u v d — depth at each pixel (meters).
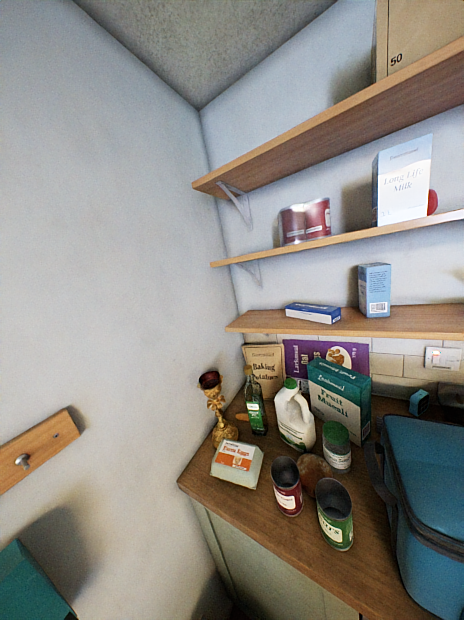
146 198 0.548
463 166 0.488
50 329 0.362
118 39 0.489
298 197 0.692
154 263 0.564
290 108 0.619
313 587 0.458
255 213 0.786
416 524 0.279
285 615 0.600
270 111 0.648
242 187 0.706
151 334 0.548
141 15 0.453
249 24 0.512
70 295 0.389
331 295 0.747
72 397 0.387
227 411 0.845
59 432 0.355
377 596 0.346
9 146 0.324
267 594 0.615
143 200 0.540
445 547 0.263
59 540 0.363
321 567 0.389
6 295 0.316
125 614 0.462
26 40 0.346
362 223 0.627
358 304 0.711
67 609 0.323
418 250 0.582
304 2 0.489
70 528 0.377
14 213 0.327
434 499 0.289
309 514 0.469
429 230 0.556
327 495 0.460
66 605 0.322
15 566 0.269
